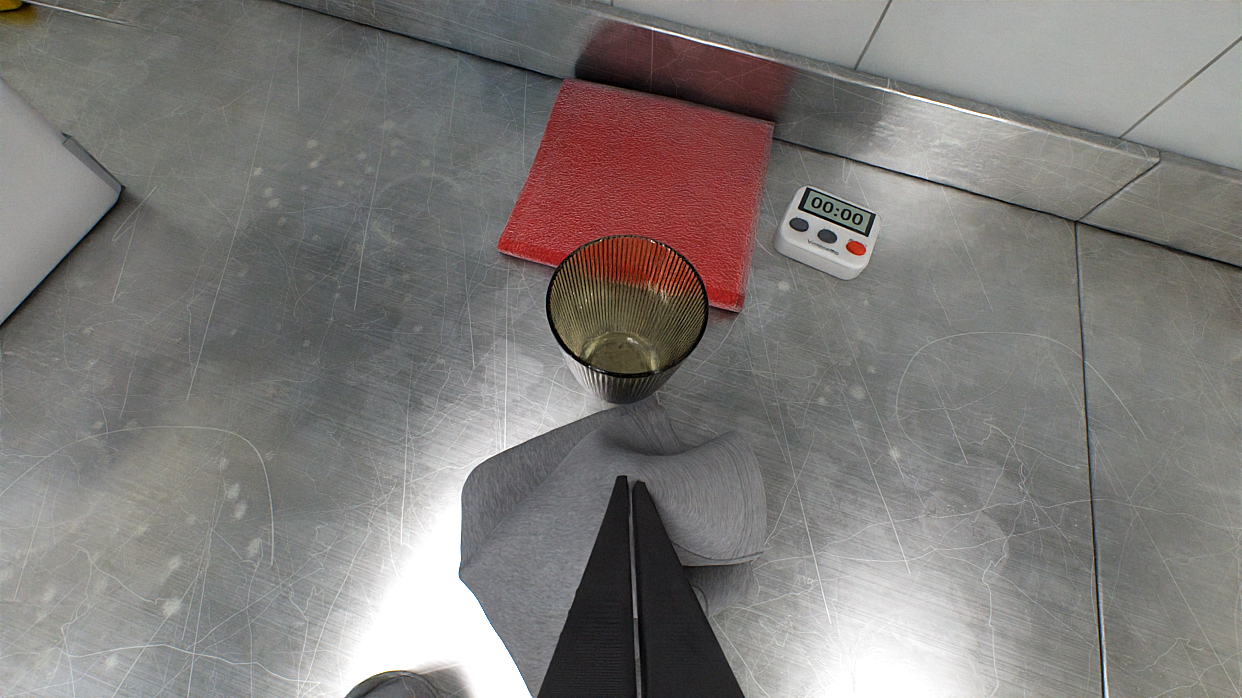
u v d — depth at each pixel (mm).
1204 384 368
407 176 409
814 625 292
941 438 341
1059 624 298
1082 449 343
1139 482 336
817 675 282
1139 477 337
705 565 274
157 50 452
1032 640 294
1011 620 298
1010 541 316
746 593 287
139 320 347
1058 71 345
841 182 429
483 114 440
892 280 391
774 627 290
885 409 348
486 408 334
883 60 374
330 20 479
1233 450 348
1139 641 297
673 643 139
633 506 189
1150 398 361
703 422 338
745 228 382
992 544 315
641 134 415
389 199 399
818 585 301
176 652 271
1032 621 298
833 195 398
